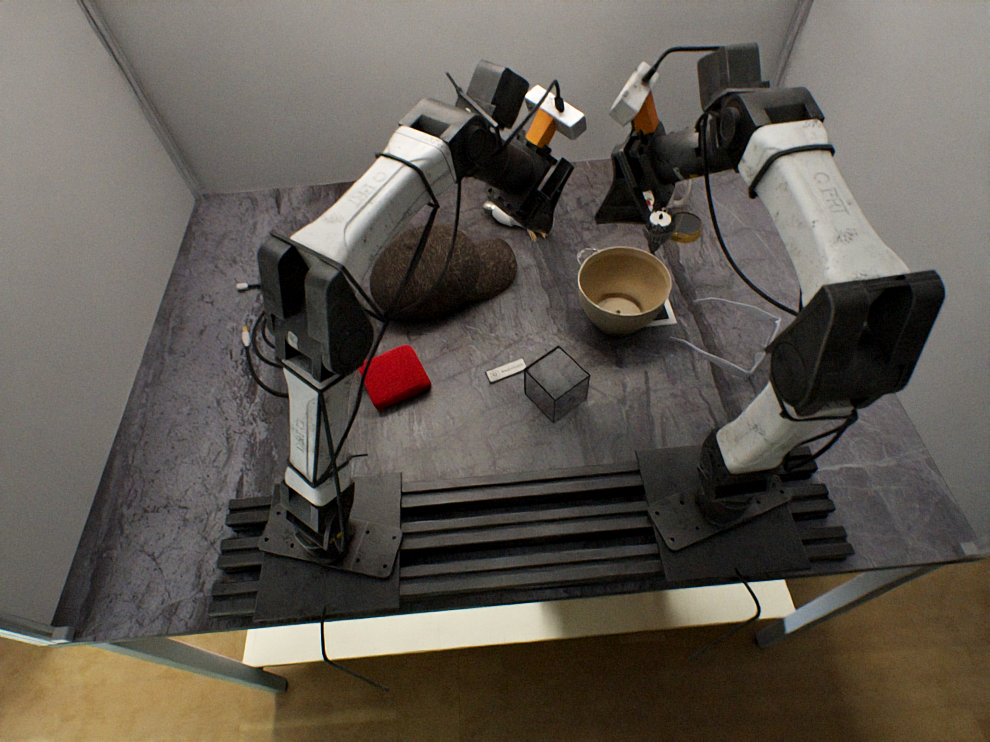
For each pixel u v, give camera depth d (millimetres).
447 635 1363
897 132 906
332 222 538
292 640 1373
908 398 935
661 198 689
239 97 1177
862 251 457
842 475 888
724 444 697
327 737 1451
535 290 1138
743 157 556
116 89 1086
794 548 784
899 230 921
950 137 806
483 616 1383
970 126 772
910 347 462
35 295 846
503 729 1442
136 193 1119
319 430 599
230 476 939
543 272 1165
